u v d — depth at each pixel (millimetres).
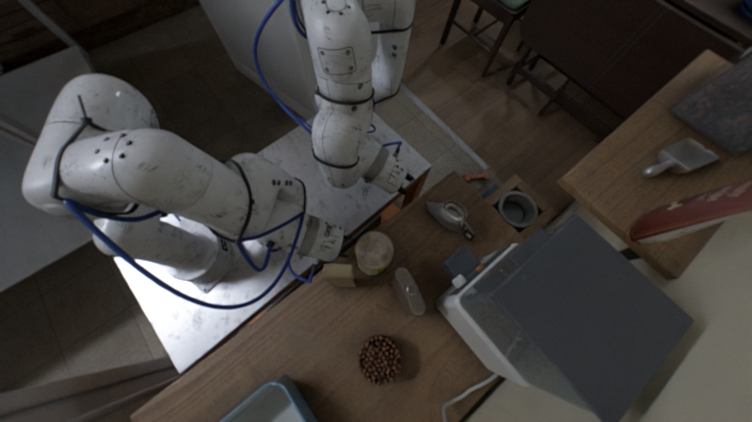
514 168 1578
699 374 295
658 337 293
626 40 1145
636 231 452
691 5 972
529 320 296
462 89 1779
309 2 303
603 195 490
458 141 1630
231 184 322
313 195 739
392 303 578
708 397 271
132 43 1855
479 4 1539
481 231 639
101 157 236
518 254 323
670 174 509
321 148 414
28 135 729
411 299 465
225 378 523
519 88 1793
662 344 291
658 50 1087
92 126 272
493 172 1565
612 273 316
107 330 1230
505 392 514
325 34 298
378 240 524
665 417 283
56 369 1172
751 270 358
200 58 1821
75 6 1590
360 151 499
